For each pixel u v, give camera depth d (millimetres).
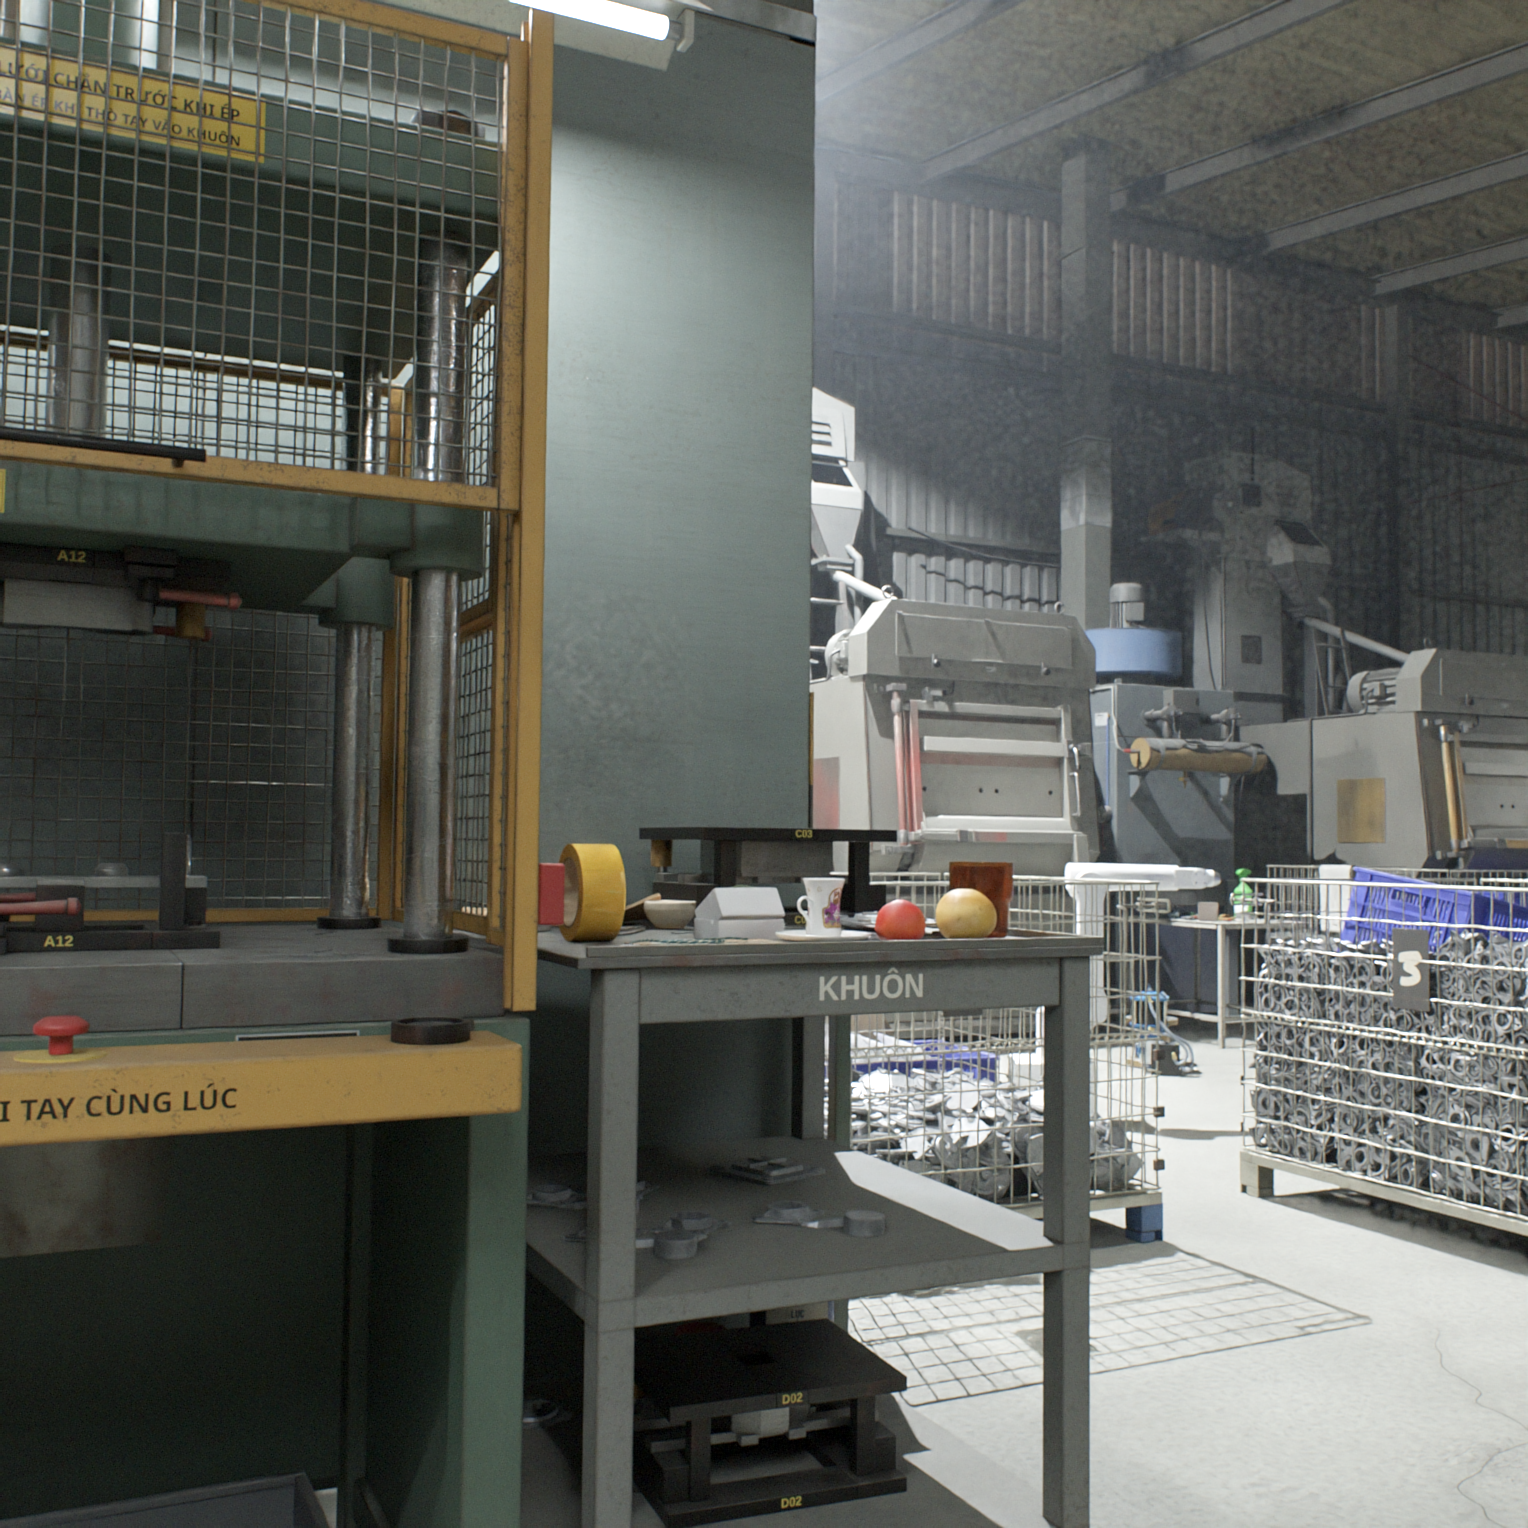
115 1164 1528
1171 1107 5718
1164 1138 5105
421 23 1467
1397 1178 3901
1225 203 10412
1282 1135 4155
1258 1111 4260
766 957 1581
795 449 2467
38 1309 1848
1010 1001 1727
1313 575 10125
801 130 2496
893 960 1647
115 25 1604
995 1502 1794
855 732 7157
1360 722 9004
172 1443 1907
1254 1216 4035
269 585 1725
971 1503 1790
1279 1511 2238
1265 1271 3510
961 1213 1878
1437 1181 3726
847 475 8749
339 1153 2008
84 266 1613
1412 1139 3798
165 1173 1549
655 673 2346
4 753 1955
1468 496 12120
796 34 2501
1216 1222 3965
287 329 1873
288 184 1458
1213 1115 5556
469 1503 1446
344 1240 2006
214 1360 1932
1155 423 10745
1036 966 1744
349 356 1962
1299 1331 3075
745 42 2458
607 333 2335
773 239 2465
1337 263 11353
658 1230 1763
